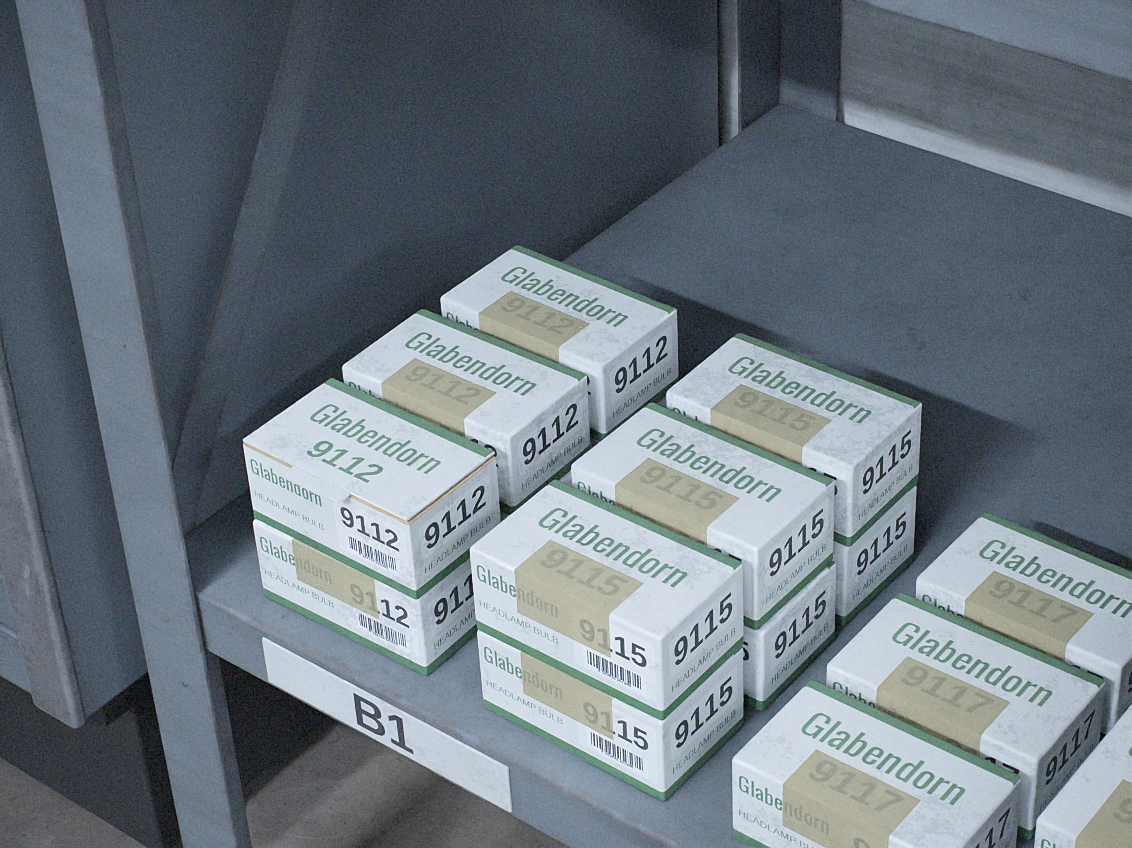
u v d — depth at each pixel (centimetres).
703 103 124.3
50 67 82.5
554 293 96.7
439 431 89.7
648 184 122.8
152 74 92.5
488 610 85.4
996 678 83.3
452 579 89.4
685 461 87.6
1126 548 94.3
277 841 117.1
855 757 80.6
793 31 120.9
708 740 85.5
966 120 118.2
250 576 95.4
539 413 90.5
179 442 95.7
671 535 84.3
